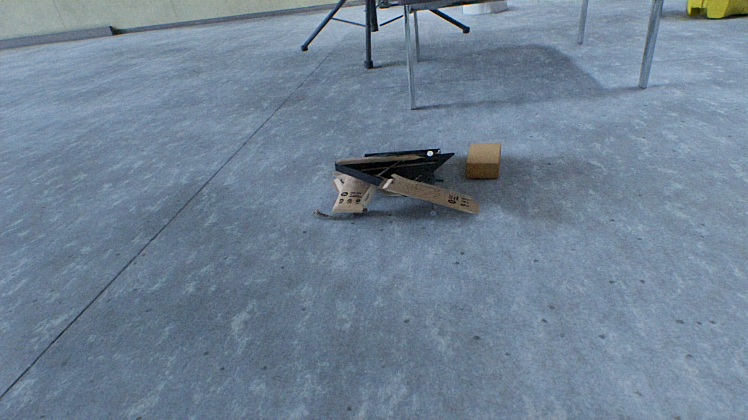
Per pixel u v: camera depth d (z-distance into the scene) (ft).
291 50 8.367
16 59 12.415
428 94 4.909
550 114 3.937
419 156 3.137
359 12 12.165
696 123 3.399
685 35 5.692
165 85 7.012
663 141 3.209
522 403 1.580
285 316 2.117
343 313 2.085
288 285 2.317
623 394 1.564
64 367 2.011
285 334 2.015
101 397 1.838
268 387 1.775
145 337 2.113
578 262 2.192
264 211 3.046
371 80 5.741
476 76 5.286
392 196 3.006
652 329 1.790
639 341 1.747
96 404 1.810
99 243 2.944
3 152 4.970
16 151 4.942
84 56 11.172
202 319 2.173
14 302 2.489
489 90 4.756
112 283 2.530
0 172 4.403
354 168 3.043
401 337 1.913
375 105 4.805
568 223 2.485
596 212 2.544
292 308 2.160
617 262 2.158
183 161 4.056
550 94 4.396
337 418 1.619
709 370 1.603
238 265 2.529
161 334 2.117
